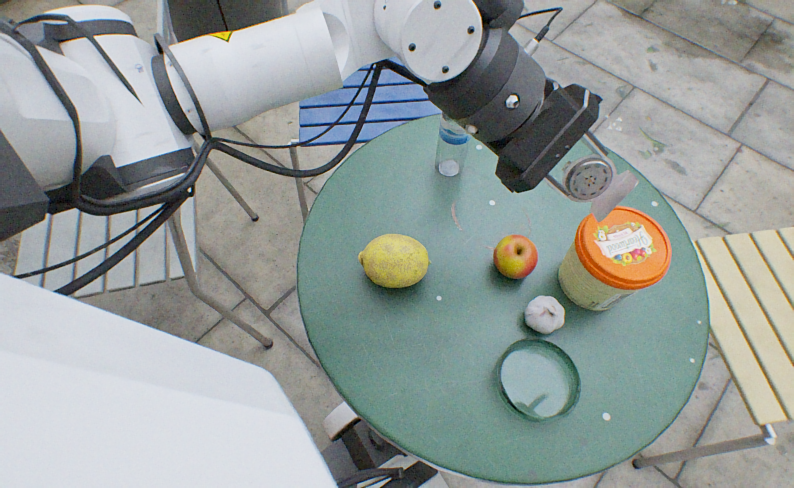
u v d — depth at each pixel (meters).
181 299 1.435
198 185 1.640
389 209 0.733
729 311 0.949
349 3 0.409
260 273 1.477
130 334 0.074
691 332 0.639
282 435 0.071
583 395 0.599
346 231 0.714
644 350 0.627
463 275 0.679
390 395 0.598
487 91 0.400
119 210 0.315
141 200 0.329
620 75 1.905
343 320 0.646
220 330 1.388
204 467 0.058
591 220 0.593
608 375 0.611
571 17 2.080
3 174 0.137
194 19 1.517
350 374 0.611
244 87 0.366
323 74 0.375
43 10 2.097
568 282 0.641
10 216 0.134
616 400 0.596
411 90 1.246
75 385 0.054
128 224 1.045
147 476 0.053
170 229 0.784
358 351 0.625
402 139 0.802
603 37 2.016
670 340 0.633
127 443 0.054
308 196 1.618
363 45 0.432
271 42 0.361
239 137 1.745
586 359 0.621
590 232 0.584
